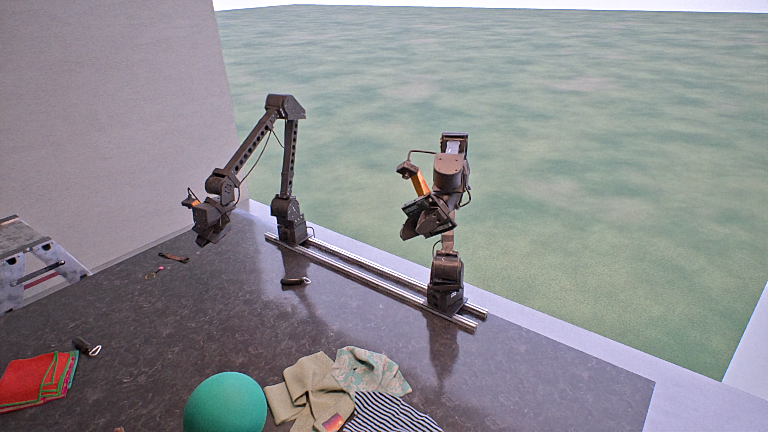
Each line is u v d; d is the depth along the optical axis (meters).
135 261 1.754
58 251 2.098
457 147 1.260
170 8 3.148
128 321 1.446
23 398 1.165
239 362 1.279
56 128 2.794
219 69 3.569
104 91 2.954
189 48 3.331
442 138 1.389
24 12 2.525
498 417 1.100
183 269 1.697
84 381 1.233
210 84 3.541
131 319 1.454
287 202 1.706
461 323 1.386
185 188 3.605
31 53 2.598
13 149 2.649
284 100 1.565
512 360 1.260
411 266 3.122
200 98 3.505
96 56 2.864
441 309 1.414
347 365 1.238
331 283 1.596
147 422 1.113
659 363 2.304
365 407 1.131
